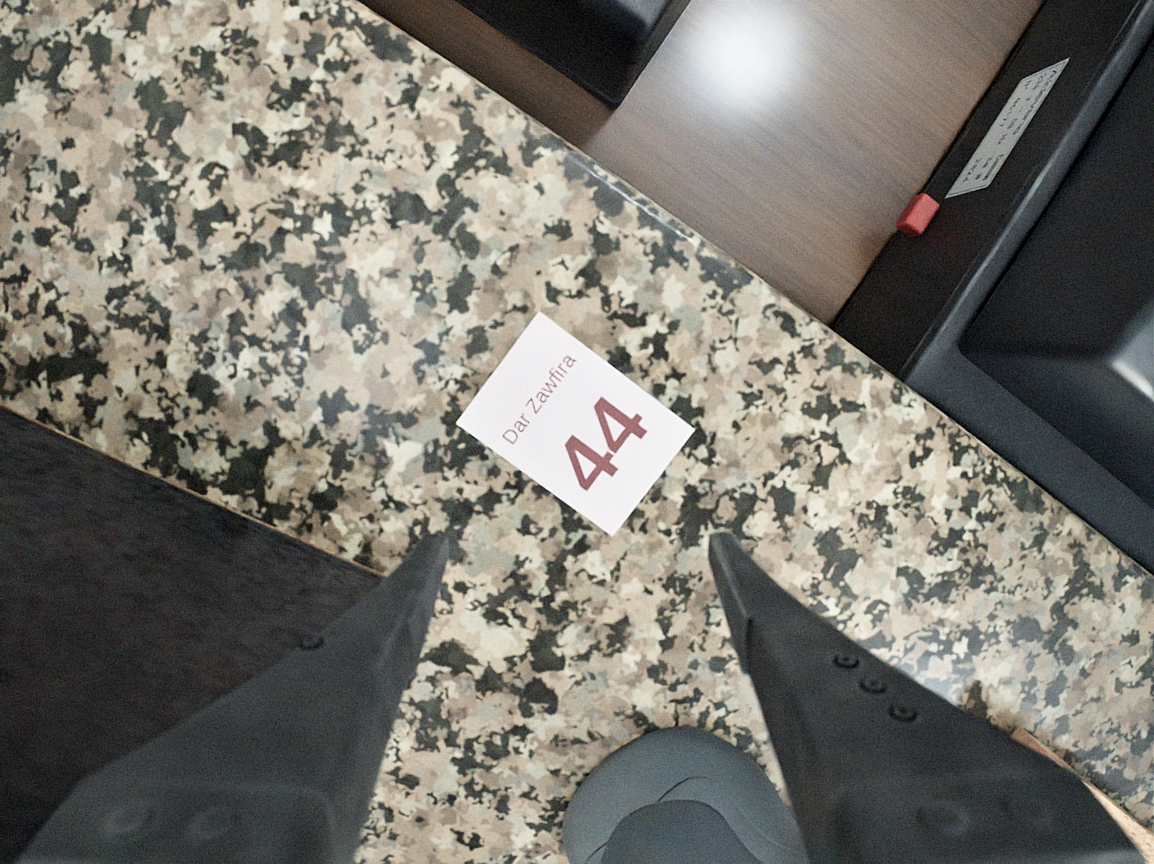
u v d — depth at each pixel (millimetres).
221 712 93
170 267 218
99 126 210
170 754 85
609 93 339
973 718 91
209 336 221
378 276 223
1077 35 310
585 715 247
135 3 206
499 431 231
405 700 242
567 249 225
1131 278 208
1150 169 227
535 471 234
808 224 379
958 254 300
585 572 240
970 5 368
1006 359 254
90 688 123
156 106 211
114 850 70
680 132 368
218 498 228
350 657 107
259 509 230
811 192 376
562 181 222
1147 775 268
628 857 222
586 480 235
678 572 242
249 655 155
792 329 233
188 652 146
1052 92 303
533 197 222
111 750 112
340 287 222
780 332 233
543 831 252
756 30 363
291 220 218
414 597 127
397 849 249
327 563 215
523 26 324
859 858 72
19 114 208
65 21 205
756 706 251
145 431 224
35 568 147
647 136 367
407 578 133
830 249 381
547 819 251
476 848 251
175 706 129
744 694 250
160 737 88
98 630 138
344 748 89
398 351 226
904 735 88
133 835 72
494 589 238
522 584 239
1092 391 228
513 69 358
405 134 217
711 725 250
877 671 102
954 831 72
